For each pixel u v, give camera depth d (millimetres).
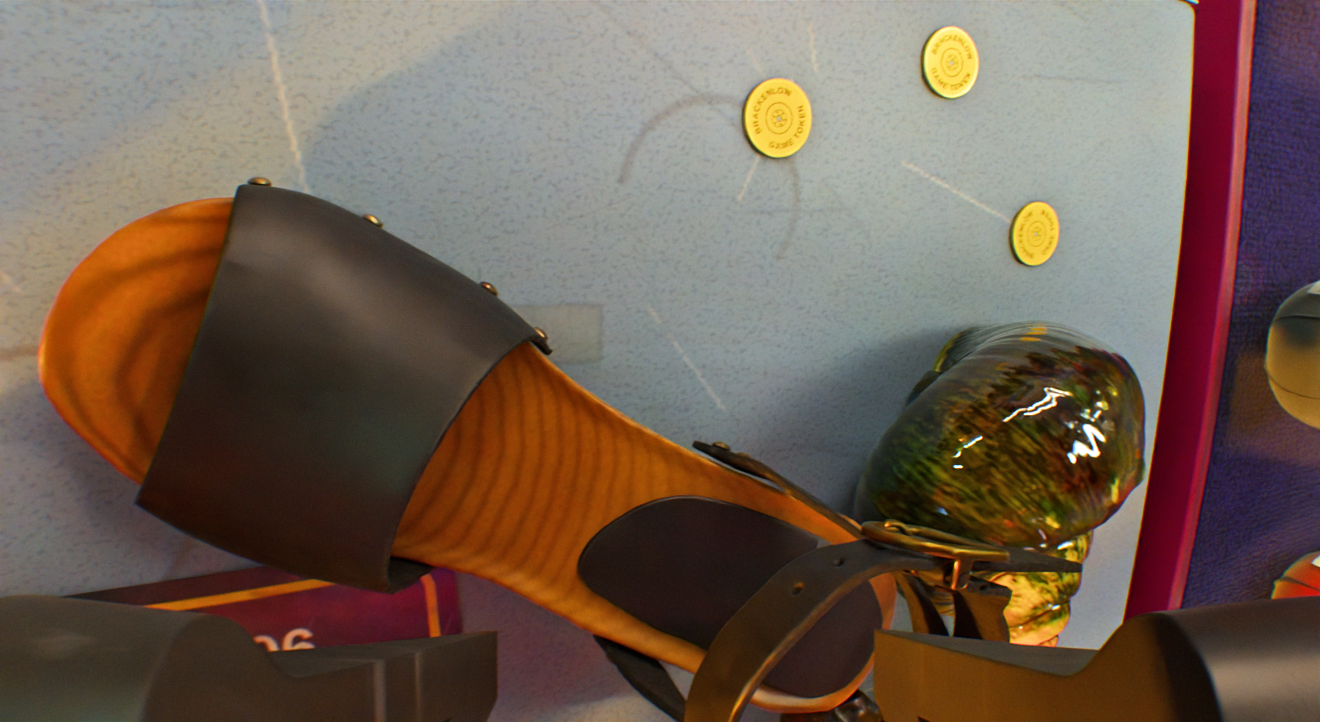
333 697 78
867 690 341
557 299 256
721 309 280
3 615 58
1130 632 63
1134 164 348
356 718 82
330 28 216
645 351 272
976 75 305
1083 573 385
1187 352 477
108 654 54
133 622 57
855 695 305
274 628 239
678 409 281
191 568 227
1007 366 266
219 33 205
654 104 257
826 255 293
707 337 280
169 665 55
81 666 54
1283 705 51
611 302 264
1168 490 492
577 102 247
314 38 215
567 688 284
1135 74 339
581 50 245
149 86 200
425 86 229
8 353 198
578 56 245
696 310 276
